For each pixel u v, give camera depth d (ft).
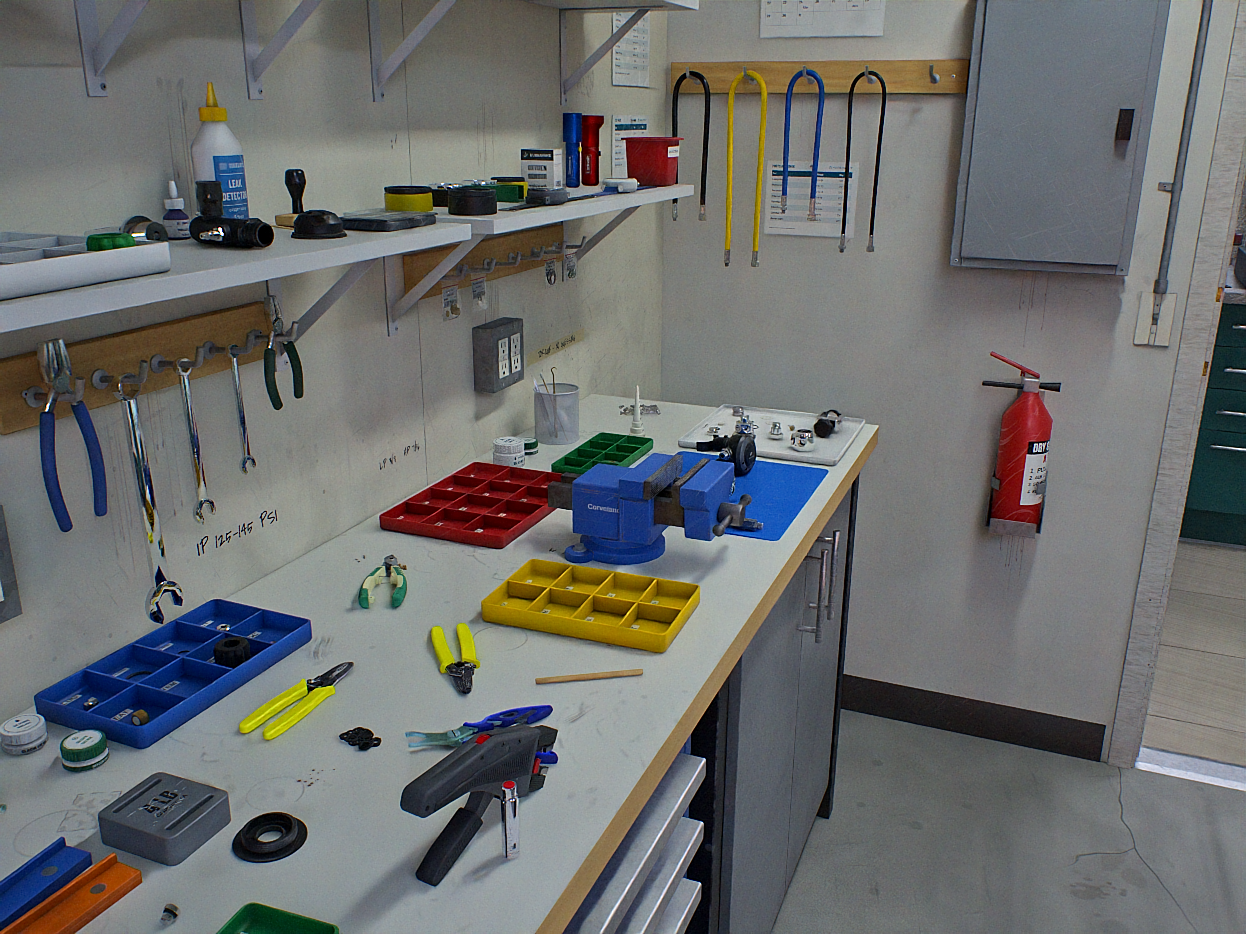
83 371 3.660
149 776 3.161
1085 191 7.269
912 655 9.092
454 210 4.863
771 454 6.401
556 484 5.030
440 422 5.976
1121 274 7.356
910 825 7.926
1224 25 6.983
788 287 8.580
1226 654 10.480
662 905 3.697
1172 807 8.154
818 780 7.385
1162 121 7.271
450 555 4.987
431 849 2.896
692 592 4.508
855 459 6.415
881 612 9.086
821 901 7.155
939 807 8.134
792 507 5.598
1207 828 7.916
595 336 7.823
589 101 7.226
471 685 3.805
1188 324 7.535
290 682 3.871
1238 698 9.689
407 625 4.306
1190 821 7.993
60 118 3.525
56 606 3.755
